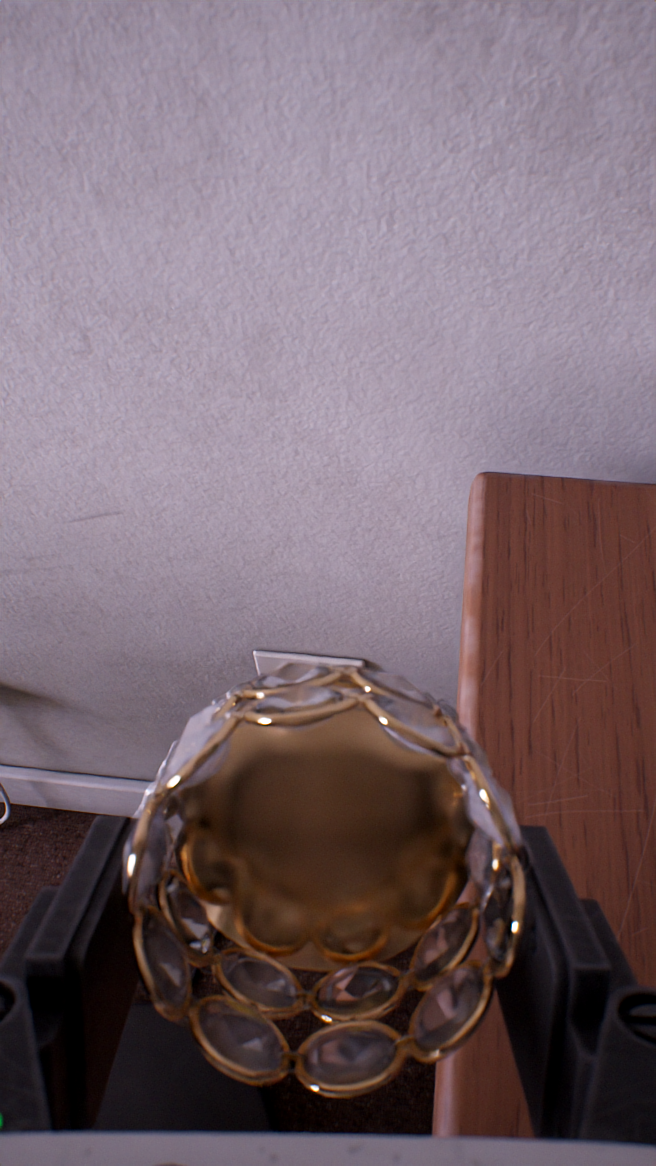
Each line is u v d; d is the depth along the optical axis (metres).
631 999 0.116
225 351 0.340
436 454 0.375
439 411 0.353
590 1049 0.113
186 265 0.308
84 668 0.603
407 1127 0.709
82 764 0.774
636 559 0.306
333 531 0.431
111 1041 0.136
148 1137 0.085
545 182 0.266
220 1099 0.706
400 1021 0.751
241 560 0.464
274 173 0.274
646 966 0.235
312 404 0.359
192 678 0.595
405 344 0.326
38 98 0.263
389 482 0.394
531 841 0.147
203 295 0.318
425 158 0.264
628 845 0.253
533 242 0.283
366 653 0.533
